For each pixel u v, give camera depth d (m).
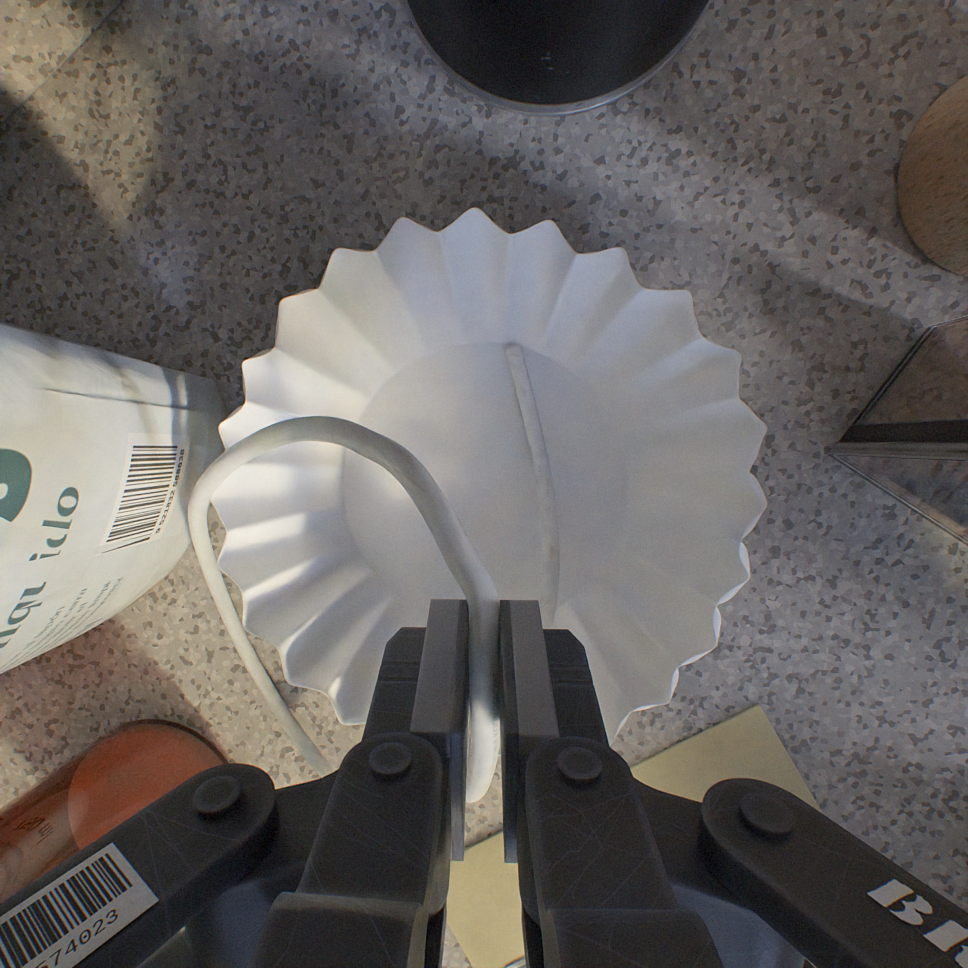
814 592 0.209
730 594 0.168
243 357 0.222
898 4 0.190
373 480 0.221
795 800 0.068
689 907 0.065
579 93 0.191
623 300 0.167
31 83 0.215
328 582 0.210
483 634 0.106
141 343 0.225
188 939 0.075
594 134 0.202
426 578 0.222
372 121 0.209
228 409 0.224
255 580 0.186
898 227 0.196
